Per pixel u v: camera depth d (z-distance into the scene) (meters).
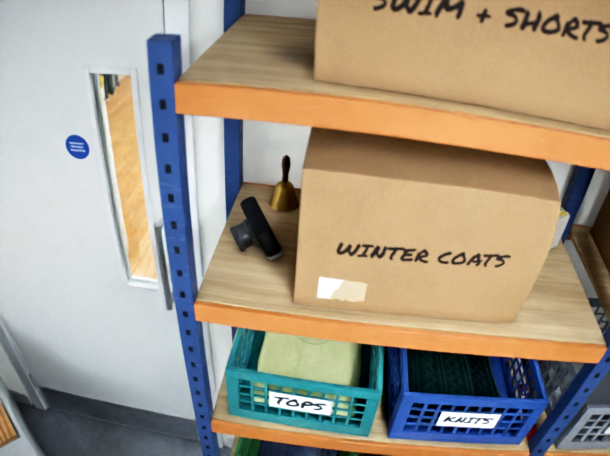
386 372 1.369
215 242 1.454
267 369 1.304
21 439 1.353
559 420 1.068
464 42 0.636
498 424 1.137
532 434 1.675
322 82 0.705
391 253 0.858
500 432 1.208
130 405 2.080
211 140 1.255
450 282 0.888
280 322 0.937
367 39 0.657
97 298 1.668
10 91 1.216
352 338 0.944
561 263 1.120
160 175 0.770
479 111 0.674
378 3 0.625
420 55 0.658
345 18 0.644
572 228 1.245
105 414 2.164
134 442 2.145
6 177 1.392
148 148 1.287
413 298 0.919
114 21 1.085
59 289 1.667
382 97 0.678
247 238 1.033
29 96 1.221
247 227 1.031
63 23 1.094
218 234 1.435
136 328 1.739
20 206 1.456
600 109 0.660
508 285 0.885
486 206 0.789
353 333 0.936
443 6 0.613
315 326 0.934
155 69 0.665
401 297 0.919
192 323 0.971
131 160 4.192
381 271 0.884
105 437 2.144
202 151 1.277
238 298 0.955
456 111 0.670
